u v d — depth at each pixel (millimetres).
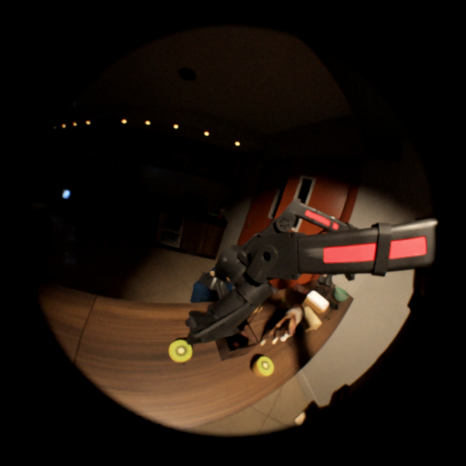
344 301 559
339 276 770
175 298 1395
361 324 459
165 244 2378
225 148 2473
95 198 1719
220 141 2140
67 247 1043
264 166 1873
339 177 851
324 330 338
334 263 105
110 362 99
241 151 2399
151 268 1726
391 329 239
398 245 55
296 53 297
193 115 1600
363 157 620
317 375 507
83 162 1748
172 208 2122
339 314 437
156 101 1247
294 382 603
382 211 517
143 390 85
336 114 728
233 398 120
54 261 699
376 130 320
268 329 335
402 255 50
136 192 2174
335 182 882
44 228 612
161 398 85
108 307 212
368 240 79
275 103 1008
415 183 247
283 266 146
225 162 2605
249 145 1978
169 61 504
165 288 1483
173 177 2509
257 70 598
